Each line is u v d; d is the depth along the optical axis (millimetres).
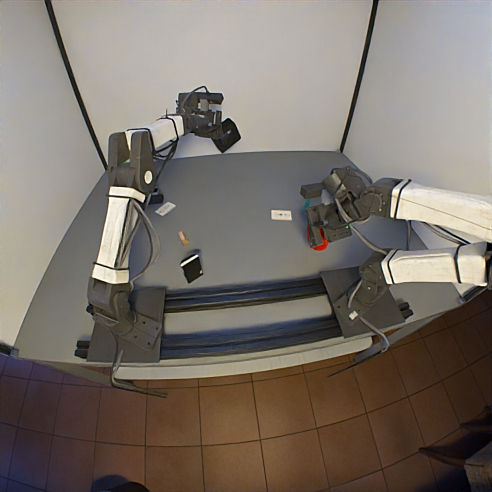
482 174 428
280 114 1033
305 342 475
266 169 1044
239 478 792
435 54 460
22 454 719
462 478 603
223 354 462
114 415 973
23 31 410
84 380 1088
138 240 729
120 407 1008
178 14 633
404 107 672
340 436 901
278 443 906
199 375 968
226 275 627
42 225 634
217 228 760
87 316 530
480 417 794
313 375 1144
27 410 898
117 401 1029
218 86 896
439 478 643
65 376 1087
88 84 771
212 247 701
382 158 876
